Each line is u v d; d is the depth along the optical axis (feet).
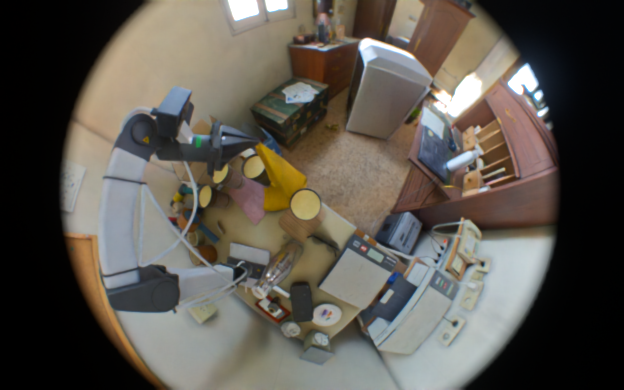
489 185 0.899
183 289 0.385
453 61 2.008
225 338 0.611
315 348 0.784
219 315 0.846
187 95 0.318
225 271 0.859
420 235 3.043
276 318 1.207
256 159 1.315
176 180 2.420
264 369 0.459
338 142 4.686
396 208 3.574
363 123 4.099
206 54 1.342
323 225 1.555
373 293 1.194
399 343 0.699
